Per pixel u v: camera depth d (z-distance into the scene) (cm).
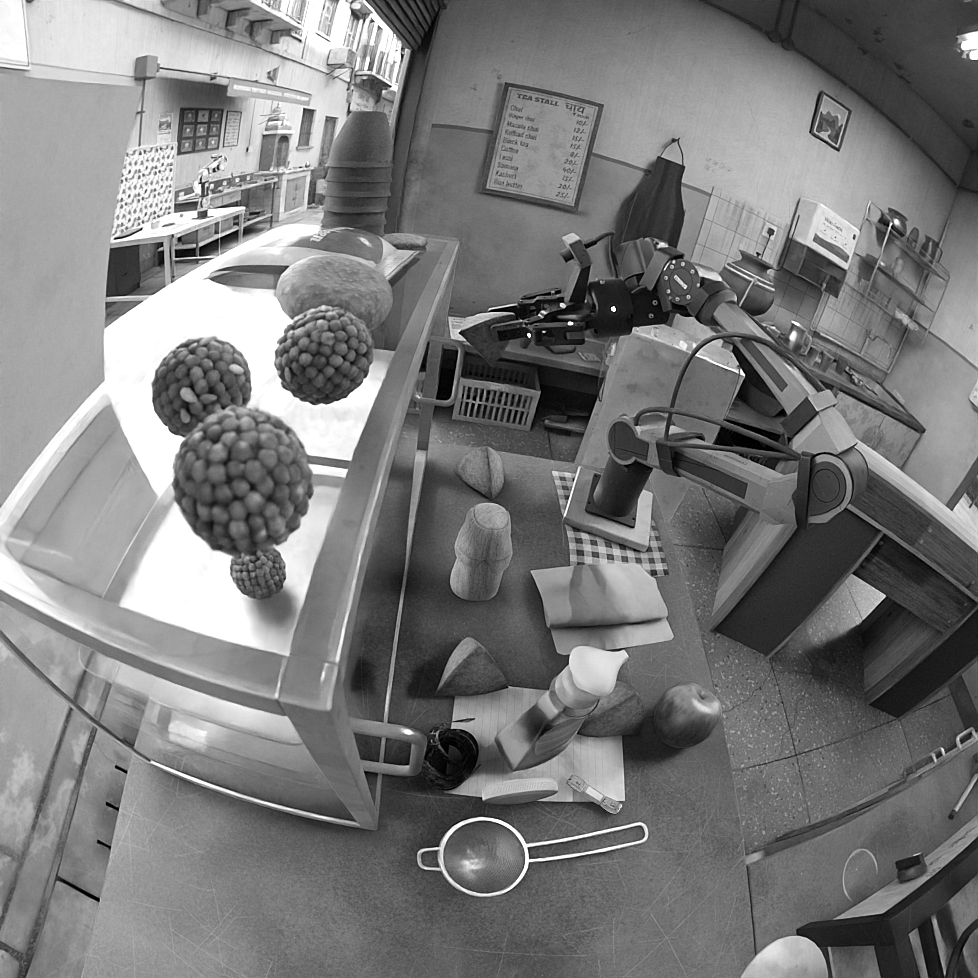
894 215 146.6
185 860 22.7
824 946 18.1
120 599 25.1
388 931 23.5
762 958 14.7
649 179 173.5
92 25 119.8
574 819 34.9
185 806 26.9
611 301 50.5
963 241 137.6
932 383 188.0
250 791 29.1
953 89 75.9
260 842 27.1
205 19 228.2
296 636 11.2
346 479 16.1
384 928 23.7
